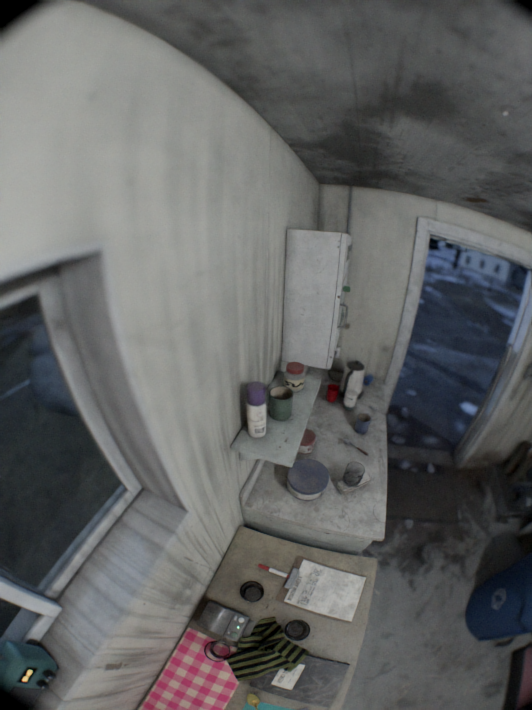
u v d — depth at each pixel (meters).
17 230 0.116
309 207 1.144
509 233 0.994
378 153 0.641
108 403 0.373
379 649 0.673
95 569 0.312
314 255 0.872
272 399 0.790
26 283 0.221
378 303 1.563
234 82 0.277
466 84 0.143
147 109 0.184
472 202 0.887
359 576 0.716
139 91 0.154
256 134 0.465
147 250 0.295
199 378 0.501
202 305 0.463
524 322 1.240
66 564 0.271
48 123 0.085
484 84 0.118
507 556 0.973
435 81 0.175
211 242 0.440
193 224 0.374
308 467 1.017
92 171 0.167
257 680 0.315
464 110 0.223
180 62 0.168
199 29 0.107
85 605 0.224
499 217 0.938
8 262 0.118
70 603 0.210
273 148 0.579
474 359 4.124
